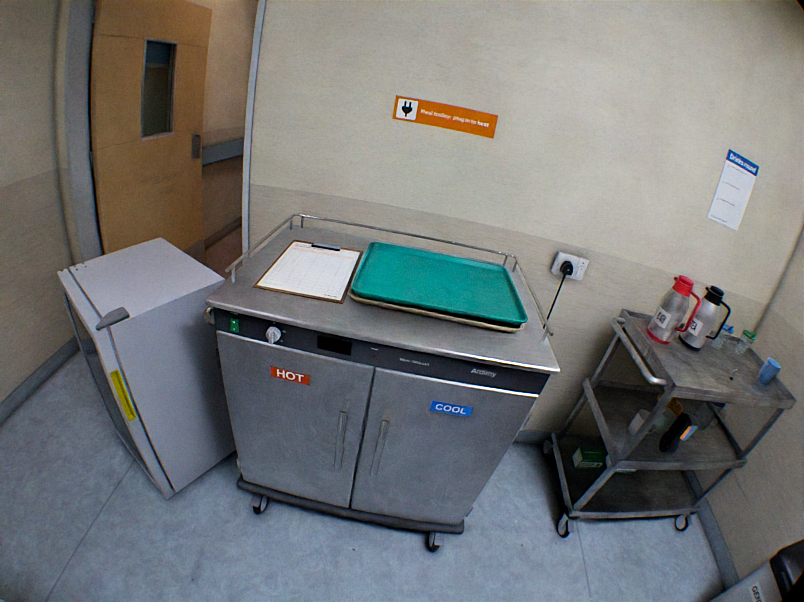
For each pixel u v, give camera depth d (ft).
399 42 3.309
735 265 3.795
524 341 2.710
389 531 4.118
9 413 3.826
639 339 3.647
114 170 5.217
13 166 3.455
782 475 2.822
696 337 3.552
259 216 4.434
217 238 10.891
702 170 3.354
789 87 2.465
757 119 2.842
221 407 4.216
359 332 2.506
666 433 3.625
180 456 3.803
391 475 3.287
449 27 3.169
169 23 5.171
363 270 3.141
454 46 3.262
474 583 3.535
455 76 3.415
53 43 3.327
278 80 3.622
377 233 4.359
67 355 5.316
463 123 3.639
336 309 2.714
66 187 4.545
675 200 3.603
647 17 2.686
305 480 3.539
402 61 3.406
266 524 3.902
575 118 3.419
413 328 2.650
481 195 3.987
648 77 3.020
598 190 3.742
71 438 4.039
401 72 3.464
